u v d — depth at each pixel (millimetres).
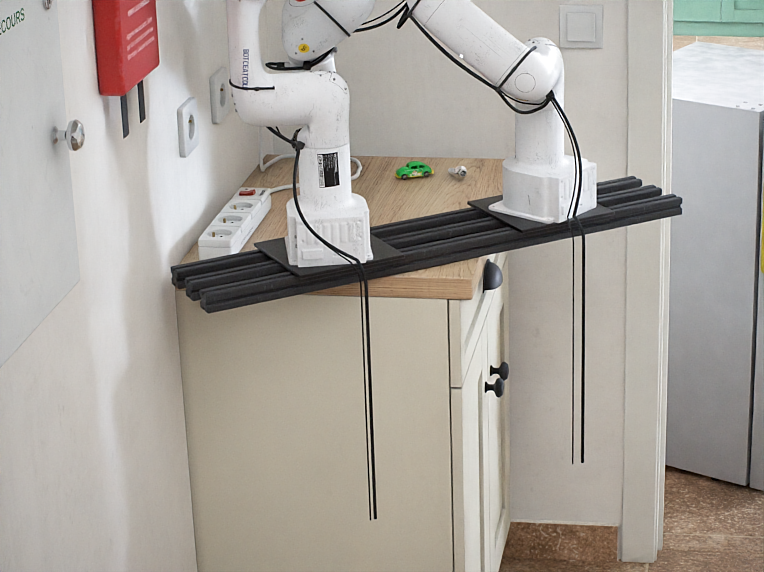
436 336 2985
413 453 3062
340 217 2887
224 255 3032
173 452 3053
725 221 3935
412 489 3085
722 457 4113
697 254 4001
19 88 1926
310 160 2898
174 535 3068
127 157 2773
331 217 2889
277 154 3608
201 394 3091
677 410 4150
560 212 3060
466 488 3106
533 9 3490
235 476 3133
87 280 2613
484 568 3396
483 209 3141
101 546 2699
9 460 2334
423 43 3548
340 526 3132
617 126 3539
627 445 3745
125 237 2776
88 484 2637
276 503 3137
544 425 3774
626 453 3751
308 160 2900
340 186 2916
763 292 3929
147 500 2917
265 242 3020
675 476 4193
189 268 2934
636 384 3697
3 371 2308
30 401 2403
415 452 3061
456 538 3104
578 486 3807
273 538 3161
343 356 3024
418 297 2968
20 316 1950
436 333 2984
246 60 2826
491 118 3576
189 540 3158
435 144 3612
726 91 3964
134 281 2825
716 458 4123
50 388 2476
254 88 2840
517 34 3511
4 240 1900
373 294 2979
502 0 3494
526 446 3796
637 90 3497
